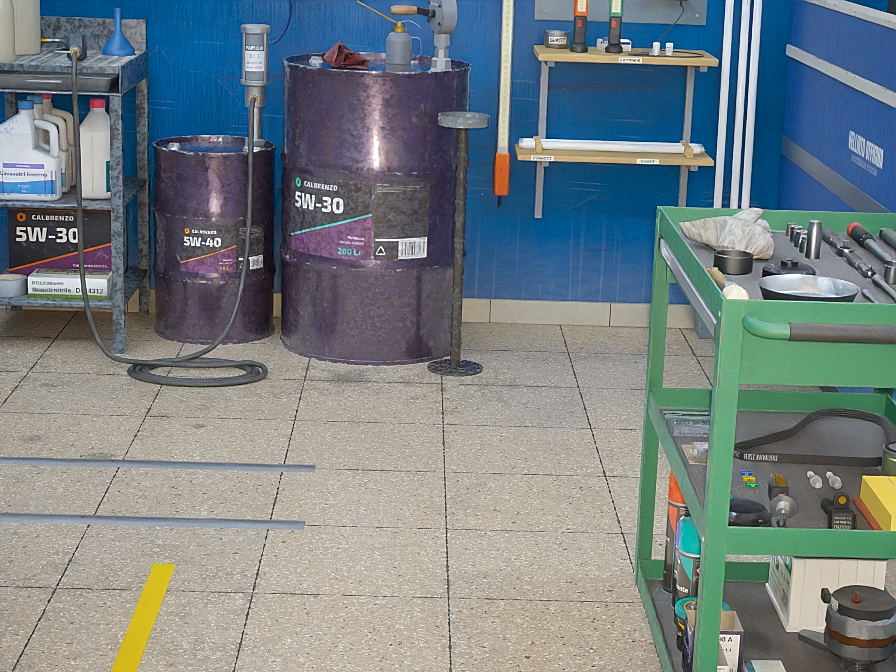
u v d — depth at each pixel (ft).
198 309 18.108
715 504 8.568
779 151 19.114
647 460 11.089
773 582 10.995
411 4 18.675
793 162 18.428
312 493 13.931
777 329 8.135
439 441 15.326
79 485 13.932
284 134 17.755
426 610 11.779
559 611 11.836
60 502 13.546
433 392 16.782
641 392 17.019
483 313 19.462
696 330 19.308
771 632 10.519
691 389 10.963
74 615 11.512
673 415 10.779
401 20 18.714
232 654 11.017
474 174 19.130
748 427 10.652
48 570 12.232
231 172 17.803
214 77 18.835
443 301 17.845
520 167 19.118
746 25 18.627
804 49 17.951
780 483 9.366
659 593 11.041
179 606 11.708
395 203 17.265
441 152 17.394
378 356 17.622
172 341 18.279
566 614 11.792
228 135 18.989
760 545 8.636
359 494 13.944
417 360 17.757
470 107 18.951
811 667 10.064
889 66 14.679
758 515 8.815
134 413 15.820
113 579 12.115
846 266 9.783
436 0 17.257
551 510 13.735
